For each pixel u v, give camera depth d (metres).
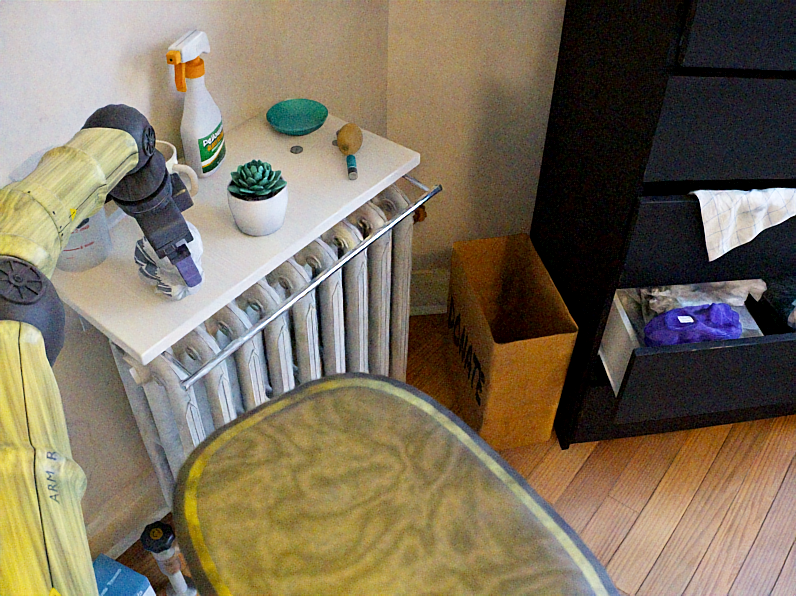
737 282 1.465
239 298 1.182
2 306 0.486
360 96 1.562
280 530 0.223
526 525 0.227
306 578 0.213
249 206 1.050
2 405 0.442
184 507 0.231
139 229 1.104
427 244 1.935
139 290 1.013
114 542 1.508
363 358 1.475
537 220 1.823
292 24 1.306
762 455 1.736
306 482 0.236
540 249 1.816
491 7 1.523
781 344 1.326
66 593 0.383
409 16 1.517
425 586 0.212
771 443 1.761
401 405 0.260
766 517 1.612
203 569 0.216
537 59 1.617
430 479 0.238
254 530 0.223
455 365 1.827
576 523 1.609
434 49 1.575
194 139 1.144
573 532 0.229
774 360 1.357
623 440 1.769
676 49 1.076
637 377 1.330
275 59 1.313
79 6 0.955
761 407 1.671
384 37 1.534
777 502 1.640
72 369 1.245
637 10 1.164
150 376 1.082
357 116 1.585
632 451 1.746
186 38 1.066
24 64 0.929
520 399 1.627
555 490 1.669
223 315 1.134
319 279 1.080
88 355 1.263
